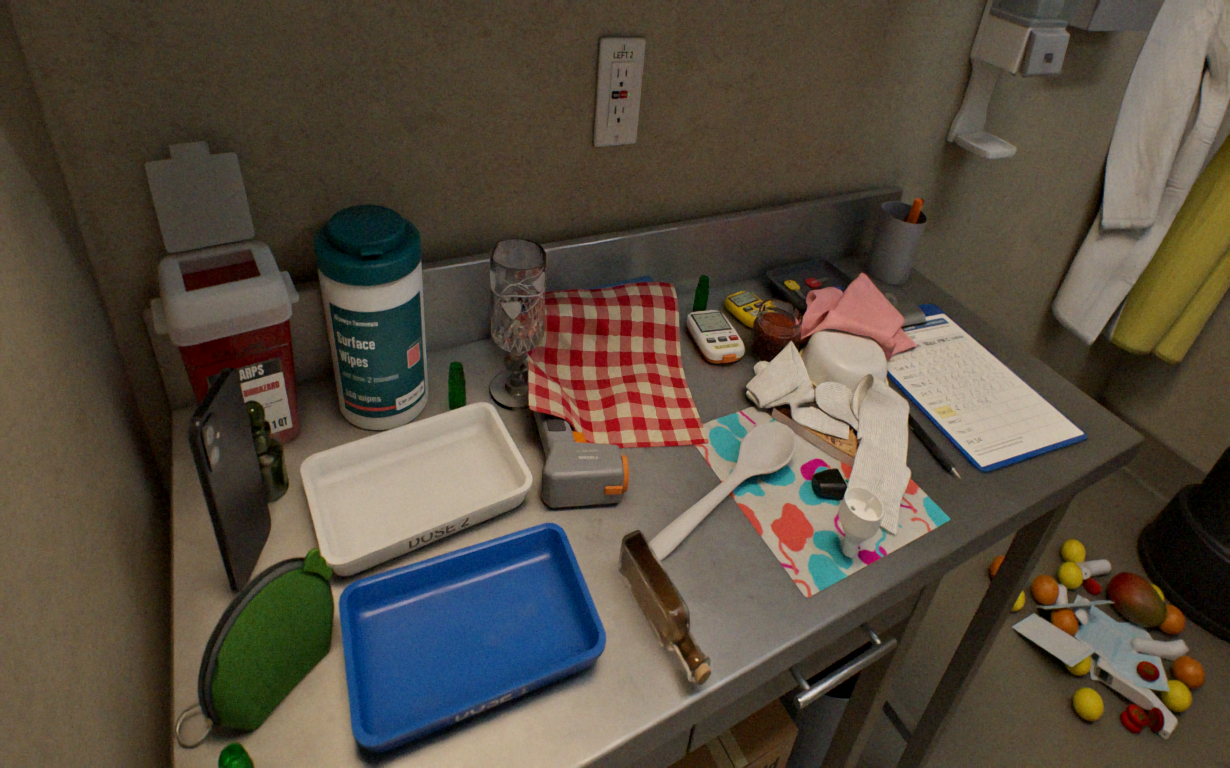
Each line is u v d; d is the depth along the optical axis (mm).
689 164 1010
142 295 714
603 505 737
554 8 798
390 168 786
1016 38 1147
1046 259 1762
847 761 1079
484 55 781
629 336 921
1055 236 1728
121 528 607
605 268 980
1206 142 1566
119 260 688
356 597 592
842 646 823
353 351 718
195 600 594
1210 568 1925
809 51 1028
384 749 514
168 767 616
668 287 969
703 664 581
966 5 1161
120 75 621
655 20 873
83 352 591
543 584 648
